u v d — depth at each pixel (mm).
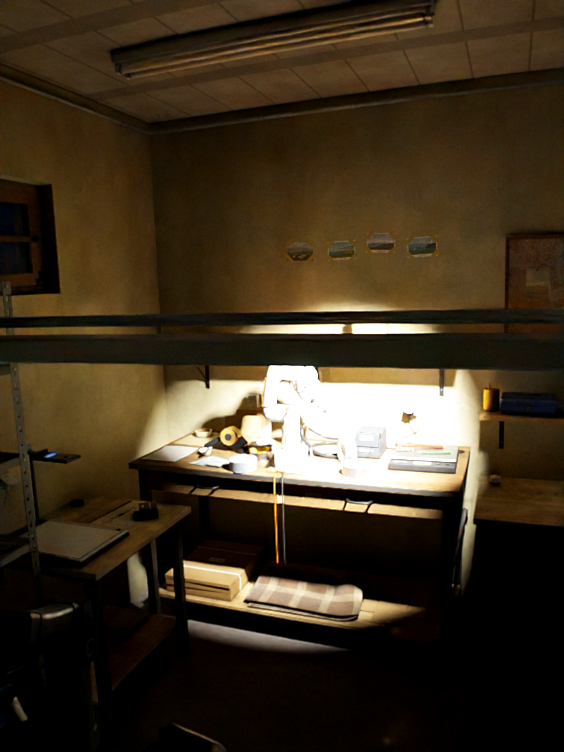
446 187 2933
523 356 296
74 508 2807
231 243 3377
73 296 2886
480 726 2339
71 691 1128
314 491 2712
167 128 3402
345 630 3052
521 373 2949
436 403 3120
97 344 379
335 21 2039
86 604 1128
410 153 2966
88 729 1146
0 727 829
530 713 2395
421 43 2366
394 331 3137
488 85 2792
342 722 2397
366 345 322
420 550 3276
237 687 2635
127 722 2429
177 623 2847
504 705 2451
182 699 2565
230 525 3674
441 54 2490
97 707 2311
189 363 359
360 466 2666
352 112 3032
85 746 1143
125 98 2947
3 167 2453
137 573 3447
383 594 3080
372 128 3010
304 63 2560
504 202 2852
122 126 3203
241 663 2807
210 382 3564
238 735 2343
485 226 2900
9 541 2134
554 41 2357
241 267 3379
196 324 1013
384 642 2935
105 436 3146
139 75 2403
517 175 2813
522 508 2627
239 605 3028
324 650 2889
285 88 2890
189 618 3210
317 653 2867
